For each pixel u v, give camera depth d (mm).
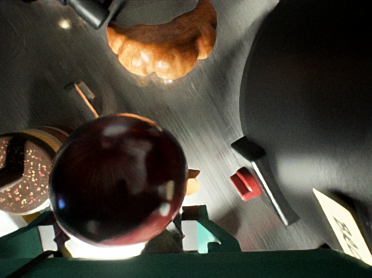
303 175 130
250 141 215
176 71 218
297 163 132
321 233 149
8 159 195
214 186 289
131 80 263
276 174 175
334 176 101
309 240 309
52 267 69
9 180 182
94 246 95
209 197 291
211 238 94
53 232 108
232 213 296
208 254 72
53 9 247
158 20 255
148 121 114
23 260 73
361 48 82
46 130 226
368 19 81
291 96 129
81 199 87
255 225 301
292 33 137
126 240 95
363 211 89
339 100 92
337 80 93
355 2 89
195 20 213
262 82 173
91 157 90
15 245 99
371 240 90
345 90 88
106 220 88
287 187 164
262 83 173
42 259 72
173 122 274
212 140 280
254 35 263
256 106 185
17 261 73
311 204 134
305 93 115
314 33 113
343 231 107
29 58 254
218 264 66
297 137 126
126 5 251
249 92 201
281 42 150
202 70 266
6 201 201
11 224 270
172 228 281
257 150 189
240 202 294
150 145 99
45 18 248
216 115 275
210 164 284
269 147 170
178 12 255
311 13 121
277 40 157
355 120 84
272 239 305
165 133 114
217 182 288
